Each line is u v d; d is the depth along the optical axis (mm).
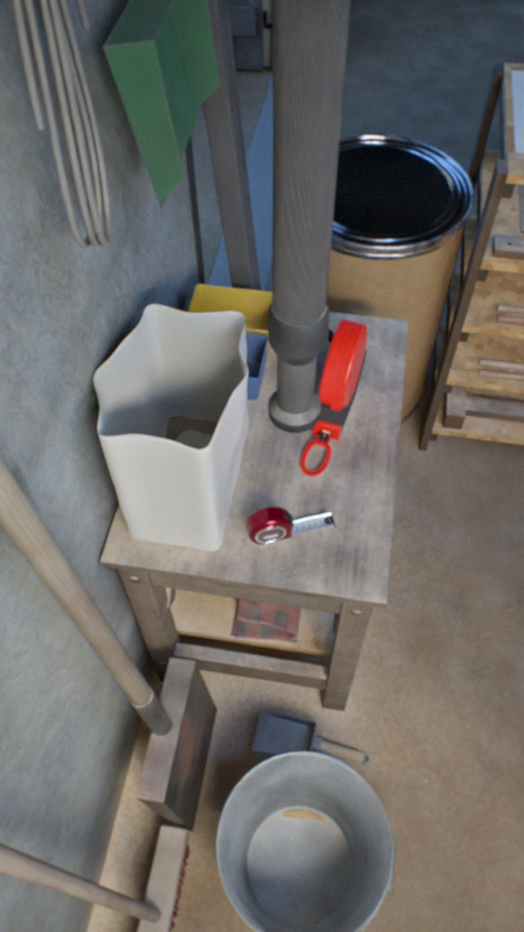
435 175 1679
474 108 3028
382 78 3163
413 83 3140
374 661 1702
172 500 1071
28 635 924
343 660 1381
